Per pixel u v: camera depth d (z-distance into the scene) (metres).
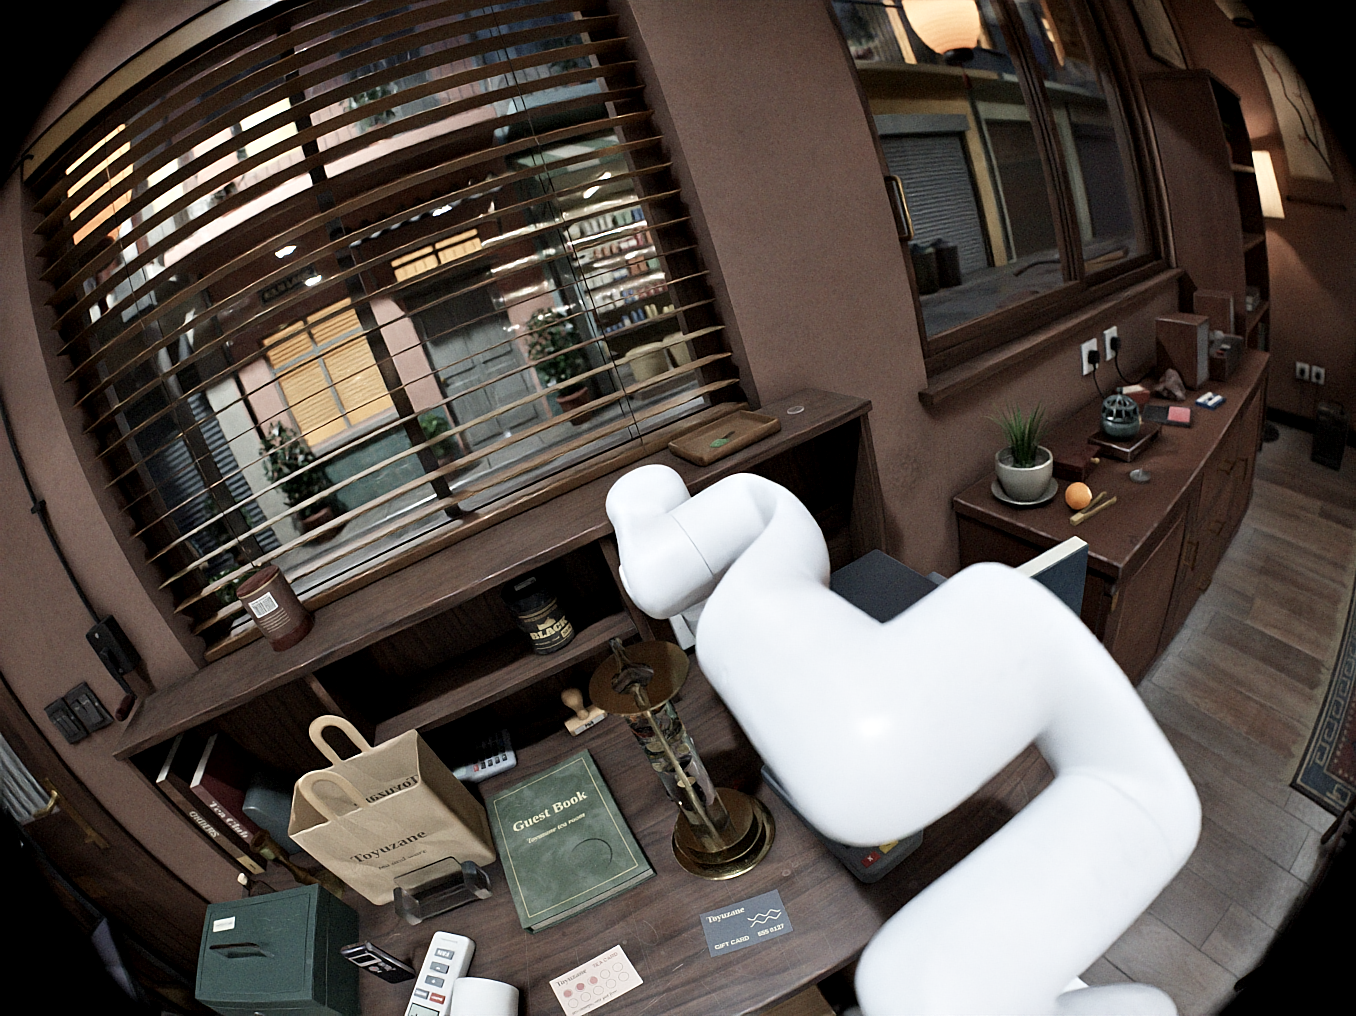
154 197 0.448
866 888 0.437
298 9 0.422
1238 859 0.598
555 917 0.481
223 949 0.332
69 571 0.460
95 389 0.460
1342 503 1.182
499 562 0.627
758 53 0.678
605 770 0.687
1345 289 1.112
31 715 0.437
